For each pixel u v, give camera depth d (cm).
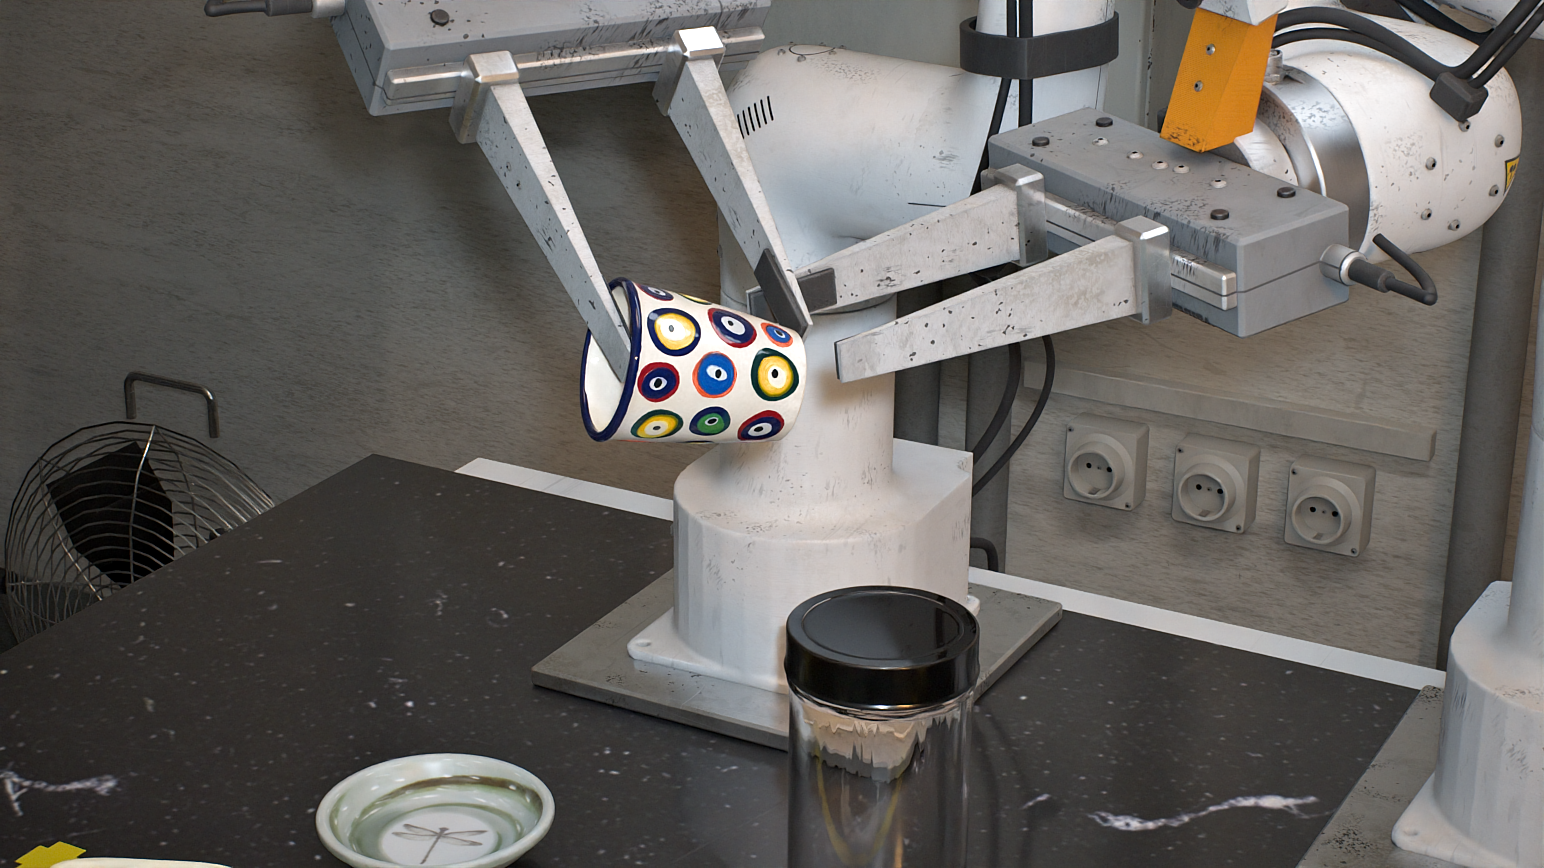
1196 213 87.0
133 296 285.3
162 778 116.7
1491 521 215.0
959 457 129.4
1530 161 204.3
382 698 123.9
